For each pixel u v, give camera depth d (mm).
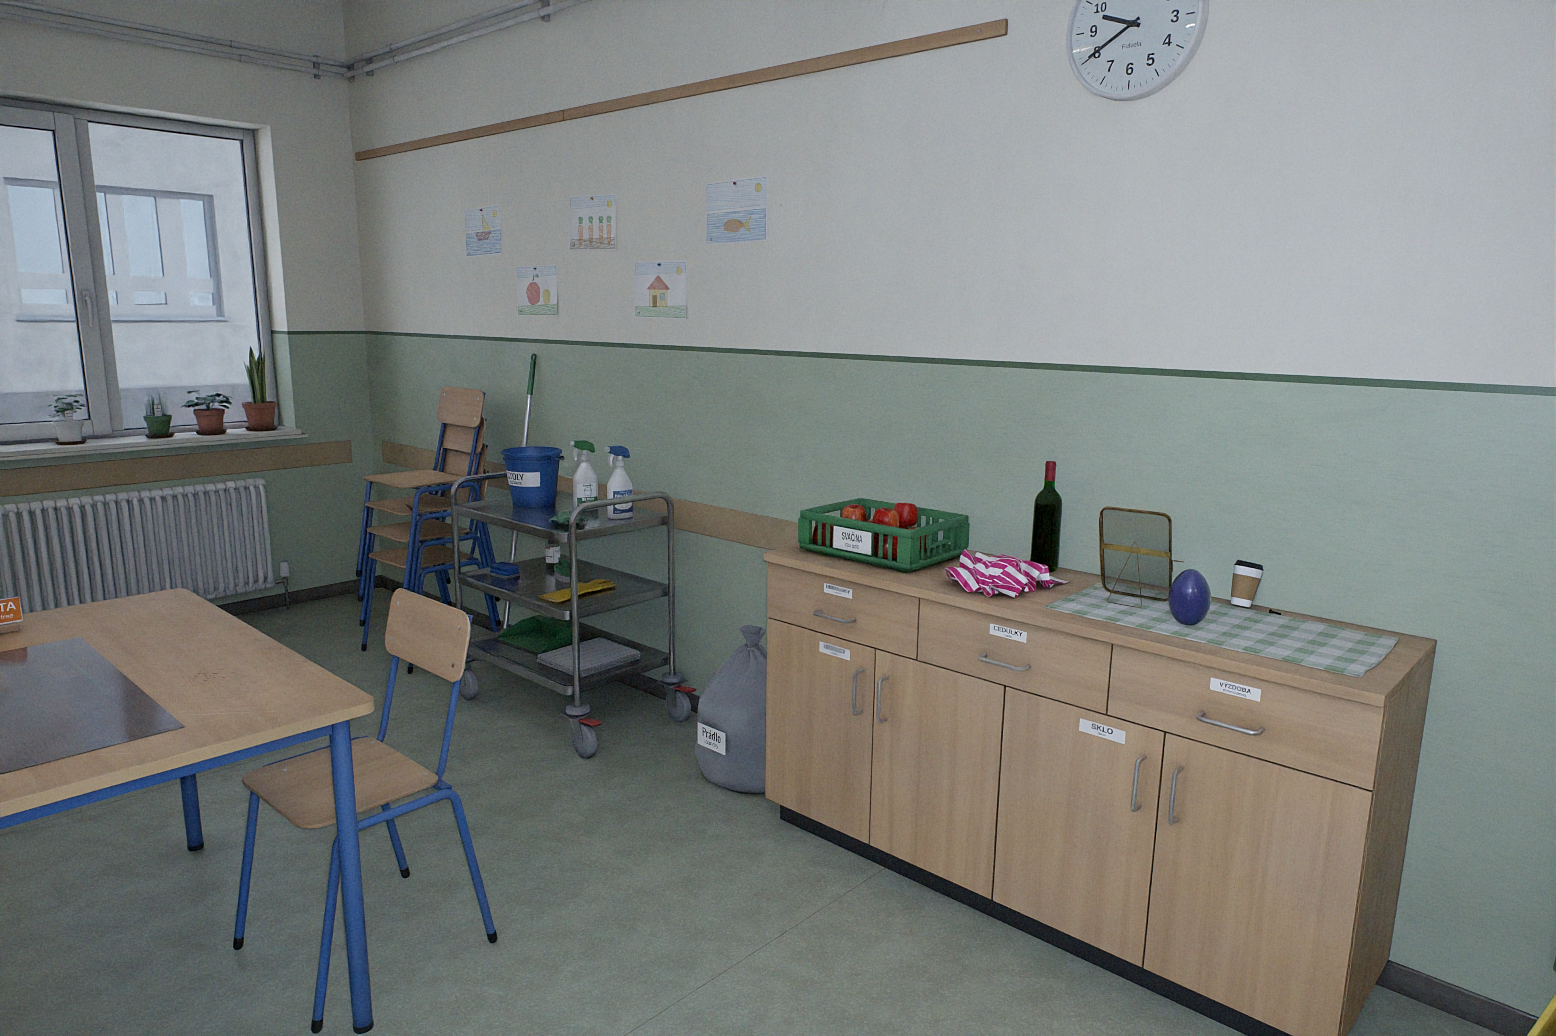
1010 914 2606
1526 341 2041
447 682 4255
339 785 2076
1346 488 2301
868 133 3047
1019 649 2420
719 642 3828
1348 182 2213
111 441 4633
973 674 2520
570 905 2675
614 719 3894
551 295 4236
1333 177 2231
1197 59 2388
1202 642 2175
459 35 4338
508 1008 2278
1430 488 2189
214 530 4886
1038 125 2678
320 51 5041
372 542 4574
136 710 1987
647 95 3652
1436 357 2148
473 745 3646
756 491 3582
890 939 2548
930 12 2848
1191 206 2444
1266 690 2043
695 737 3740
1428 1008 2319
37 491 4441
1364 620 2314
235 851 2918
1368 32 2149
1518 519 2091
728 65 3389
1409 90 2115
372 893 2718
